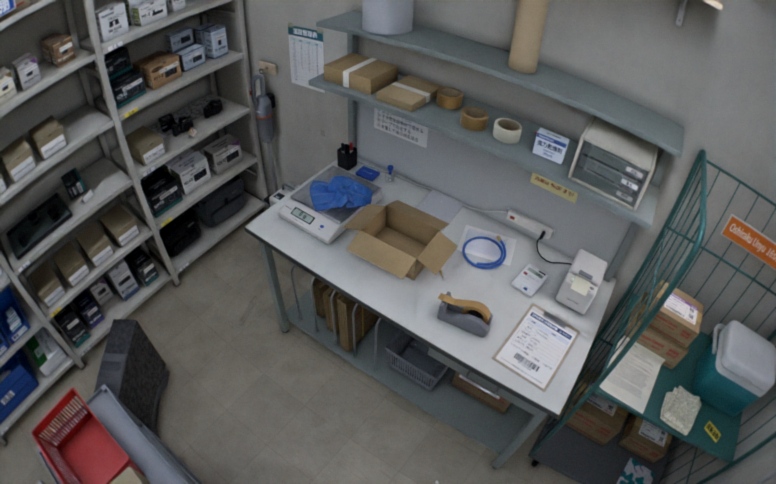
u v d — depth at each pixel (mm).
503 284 1749
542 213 1828
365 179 2192
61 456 1095
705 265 1436
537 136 1417
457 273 1784
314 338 2410
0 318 1754
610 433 1785
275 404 2223
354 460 2026
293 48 2158
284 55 2231
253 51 2357
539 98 1550
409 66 1824
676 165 1325
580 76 1389
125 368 1794
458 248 1881
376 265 1681
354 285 1727
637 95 1286
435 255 1705
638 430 1790
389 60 1865
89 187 2060
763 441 942
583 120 1486
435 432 2144
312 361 2424
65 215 1890
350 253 1844
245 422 2134
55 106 1832
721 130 1127
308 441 2086
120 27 1689
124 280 2417
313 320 2471
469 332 1587
